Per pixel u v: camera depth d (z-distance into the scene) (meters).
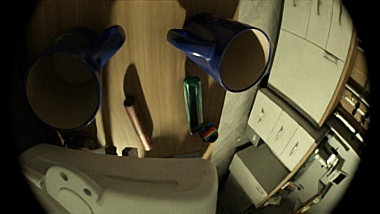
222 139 1.909
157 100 0.278
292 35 1.116
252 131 1.848
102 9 0.162
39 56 0.080
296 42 1.101
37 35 0.130
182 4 0.204
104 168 0.108
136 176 0.102
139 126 0.265
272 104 1.392
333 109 1.047
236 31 0.150
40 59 0.104
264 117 1.519
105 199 0.065
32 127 0.182
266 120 1.498
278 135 1.322
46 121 0.113
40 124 0.161
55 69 0.164
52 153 0.112
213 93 0.325
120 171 0.107
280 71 1.353
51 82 0.149
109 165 0.114
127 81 0.236
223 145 2.005
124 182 0.097
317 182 1.366
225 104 1.567
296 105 1.250
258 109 1.581
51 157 0.104
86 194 0.074
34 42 0.132
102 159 0.122
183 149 0.388
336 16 0.655
